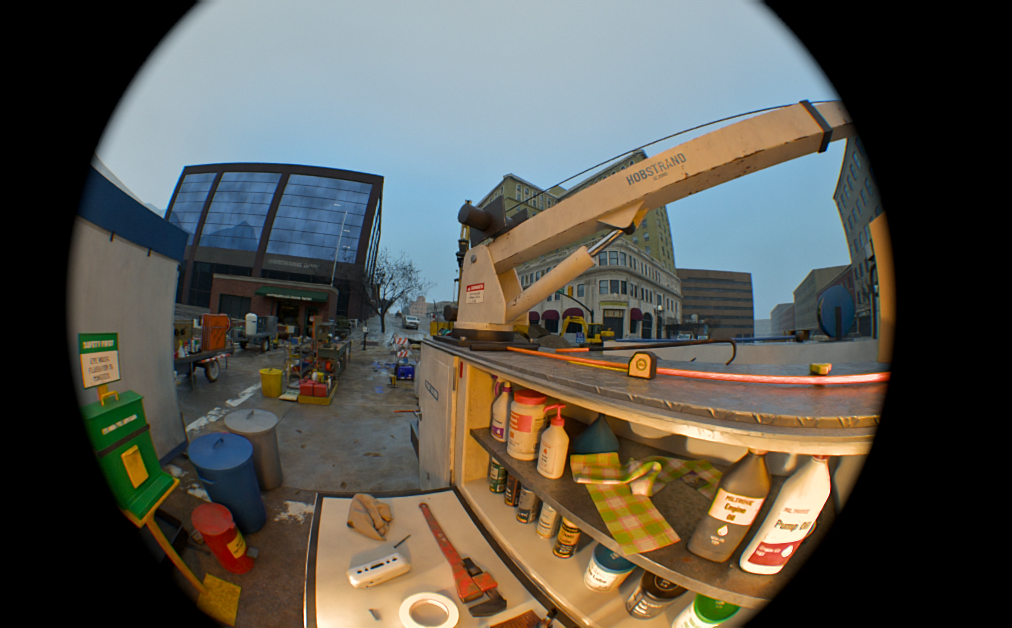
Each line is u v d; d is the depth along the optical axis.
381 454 2.369
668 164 0.516
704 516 0.149
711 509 0.144
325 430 2.608
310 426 2.582
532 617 0.174
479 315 1.161
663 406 0.220
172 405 0.722
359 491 1.582
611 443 0.572
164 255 0.710
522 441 0.587
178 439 0.662
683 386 0.267
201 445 0.596
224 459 0.644
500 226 1.088
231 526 0.355
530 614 0.184
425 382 1.217
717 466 0.325
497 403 0.753
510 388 0.753
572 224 0.821
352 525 0.422
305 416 2.838
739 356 0.986
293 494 1.196
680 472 0.369
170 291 0.850
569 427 0.814
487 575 0.305
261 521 0.681
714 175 0.418
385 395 4.769
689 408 0.187
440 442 0.921
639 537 0.216
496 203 1.130
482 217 1.108
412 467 2.210
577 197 0.807
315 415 2.984
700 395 0.209
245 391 2.863
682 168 0.479
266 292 9.751
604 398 0.293
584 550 0.371
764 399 0.127
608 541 0.237
